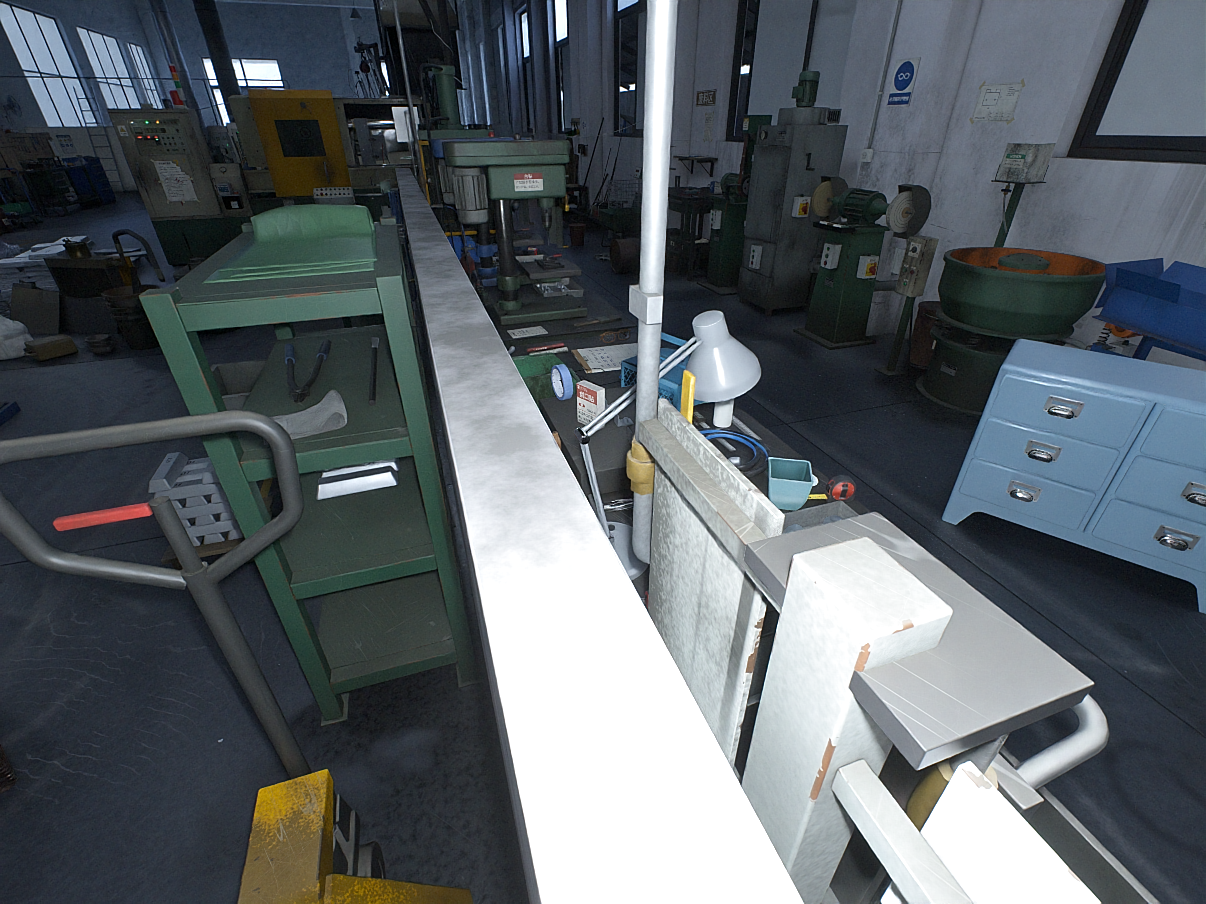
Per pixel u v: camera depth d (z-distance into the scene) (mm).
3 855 1338
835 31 4859
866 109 4477
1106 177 3041
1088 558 2223
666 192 440
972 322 3143
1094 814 1402
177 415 3374
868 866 477
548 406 1461
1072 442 2003
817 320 4449
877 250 4081
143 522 2463
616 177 9799
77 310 4741
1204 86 2718
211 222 6881
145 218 10677
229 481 1193
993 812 234
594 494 993
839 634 268
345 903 914
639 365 516
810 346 4348
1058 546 2287
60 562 722
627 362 1714
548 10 11904
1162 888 1267
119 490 2681
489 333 977
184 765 1524
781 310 5187
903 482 2700
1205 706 1659
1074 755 325
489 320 1043
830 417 3299
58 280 4701
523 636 398
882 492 2628
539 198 2185
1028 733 1589
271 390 1500
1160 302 2448
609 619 411
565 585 442
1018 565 2190
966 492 2309
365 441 1254
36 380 3856
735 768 693
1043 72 3243
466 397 748
